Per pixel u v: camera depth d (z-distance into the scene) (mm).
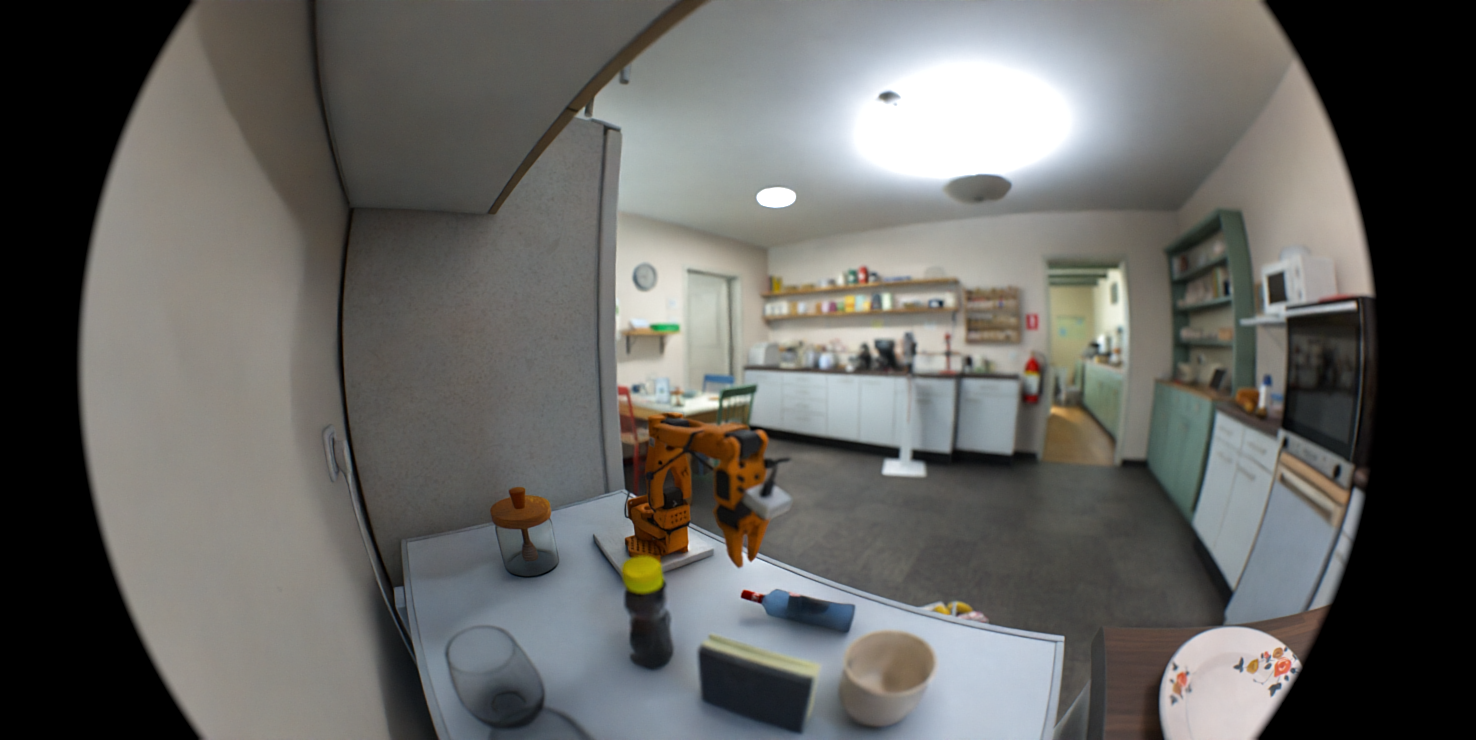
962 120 1617
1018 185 2282
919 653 260
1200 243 1251
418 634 288
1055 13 599
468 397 651
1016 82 1132
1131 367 2185
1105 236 2263
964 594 1347
